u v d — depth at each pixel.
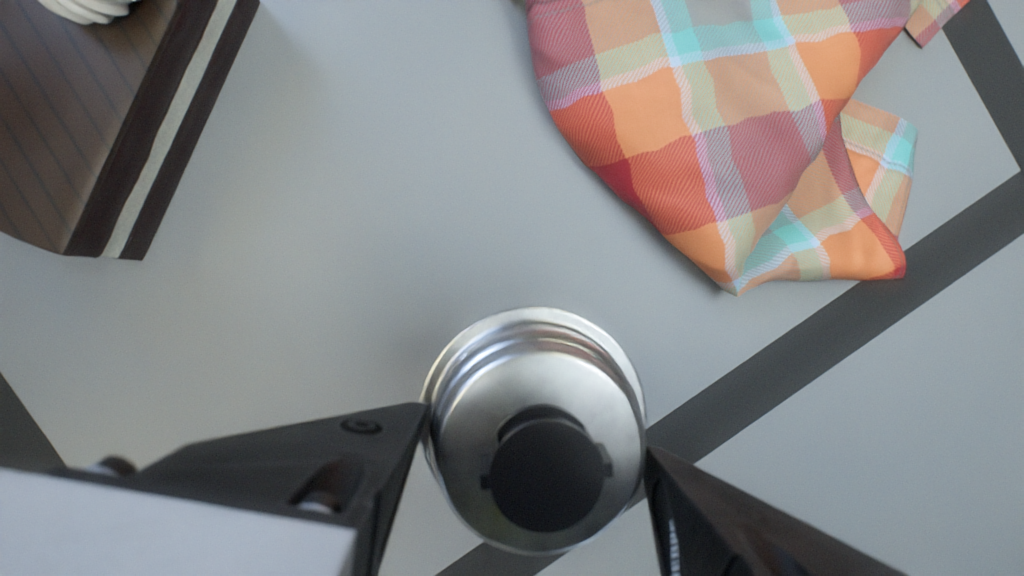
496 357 0.111
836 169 0.231
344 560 0.059
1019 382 0.244
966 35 0.238
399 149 0.221
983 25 0.239
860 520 0.240
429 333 0.224
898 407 0.240
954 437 0.242
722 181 0.197
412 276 0.223
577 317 0.134
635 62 0.198
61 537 0.055
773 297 0.234
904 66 0.237
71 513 0.057
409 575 0.225
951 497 0.243
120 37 0.174
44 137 0.172
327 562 0.058
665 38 0.198
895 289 0.238
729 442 0.234
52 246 0.173
